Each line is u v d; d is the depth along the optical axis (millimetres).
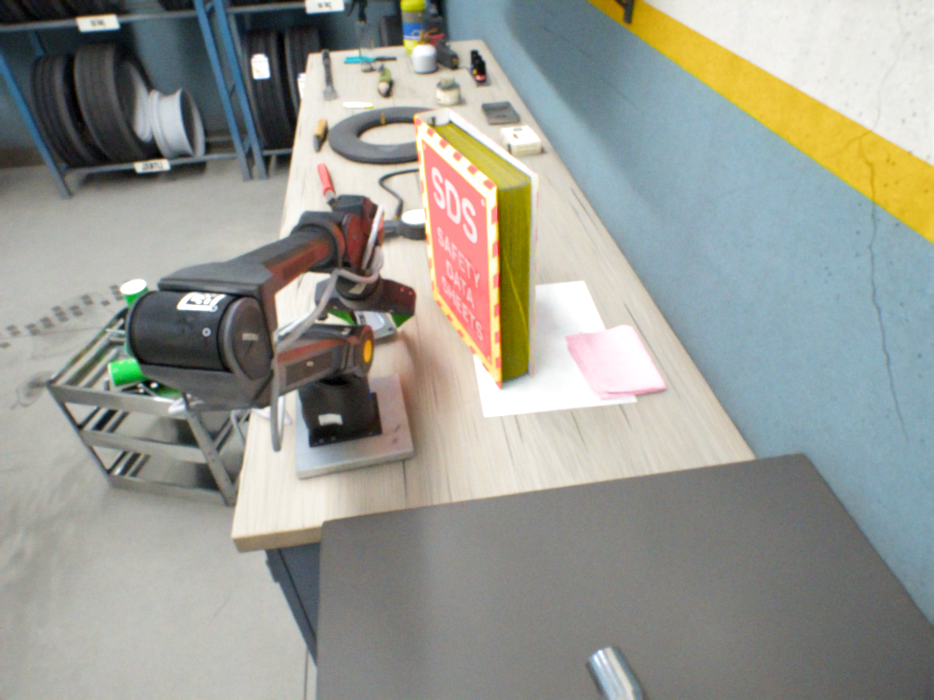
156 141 3628
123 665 1502
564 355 930
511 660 518
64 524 1823
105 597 1640
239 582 1656
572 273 1098
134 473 1957
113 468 1918
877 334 550
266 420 856
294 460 799
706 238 831
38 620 1600
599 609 548
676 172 894
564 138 1426
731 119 737
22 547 1769
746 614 539
